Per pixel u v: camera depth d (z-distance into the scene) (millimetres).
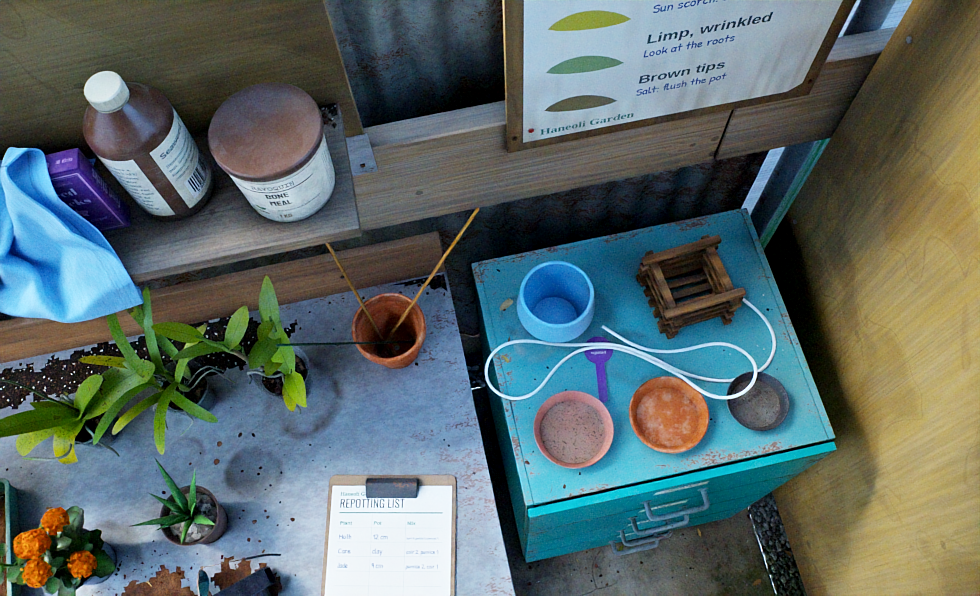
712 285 1519
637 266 1578
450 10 1154
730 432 1441
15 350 1526
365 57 1203
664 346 1511
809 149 1592
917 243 1253
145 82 1002
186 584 1386
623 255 1589
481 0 1129
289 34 979
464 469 1440
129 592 1383
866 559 1653
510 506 2255
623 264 1581
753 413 1451
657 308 1528
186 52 971
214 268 1681
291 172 925
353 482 1437
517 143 1272
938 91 1123
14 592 1365
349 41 1170
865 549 1649
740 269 1564
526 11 1008
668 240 1597
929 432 1327
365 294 1584
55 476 1472
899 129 1236
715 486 1530
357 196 1337
